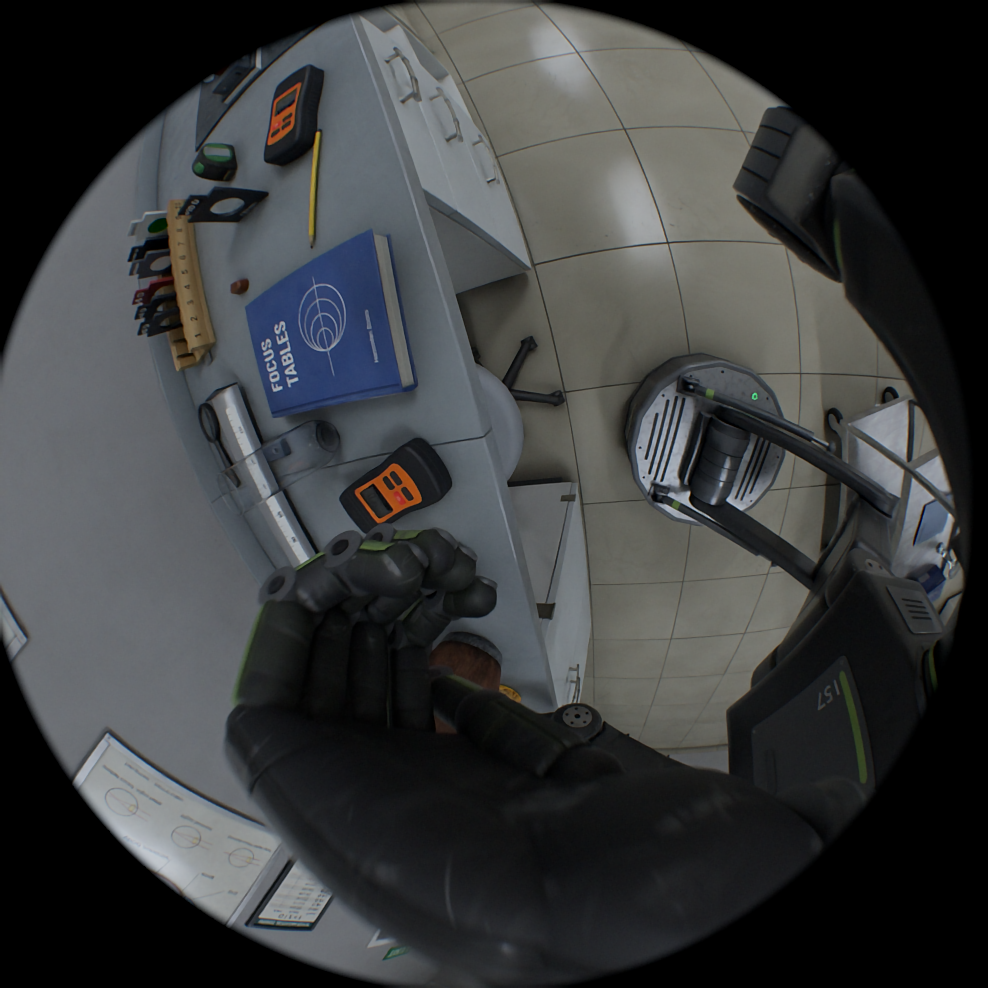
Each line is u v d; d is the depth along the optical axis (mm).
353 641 91
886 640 80
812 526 855
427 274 235
